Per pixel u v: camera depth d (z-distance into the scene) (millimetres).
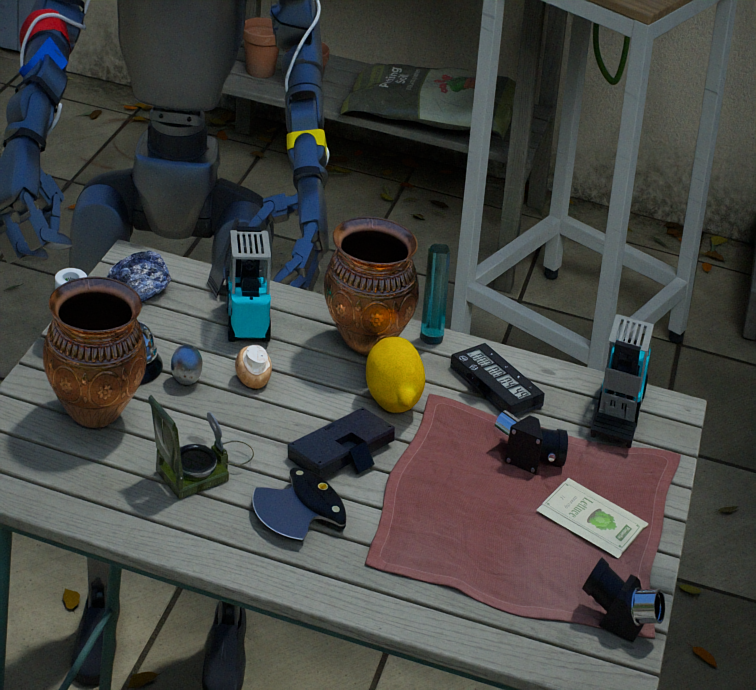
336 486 2014
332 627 1824
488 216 4365
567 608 1876
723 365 3905
